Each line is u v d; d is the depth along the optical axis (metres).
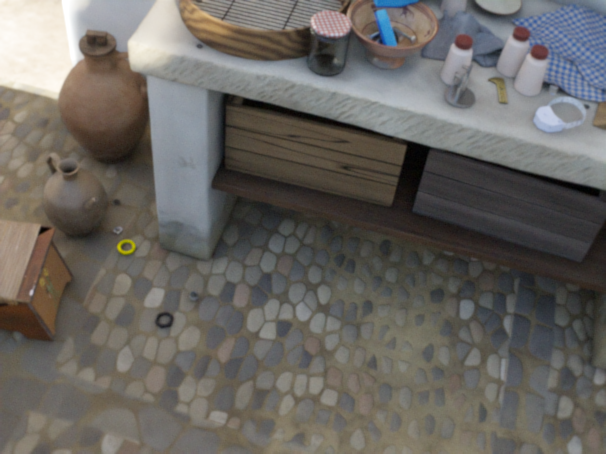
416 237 2.092
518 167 1.726
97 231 2.428
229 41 1.738
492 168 1.940
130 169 2.601
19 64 2.891
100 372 2.124
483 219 2.072
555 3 2.007
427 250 2.482
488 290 2.401
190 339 2.213
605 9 2.008
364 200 2.148
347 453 2.033
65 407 2.050
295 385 2.148
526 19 1.920
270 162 2.127
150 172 2.595
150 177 2.585
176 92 1.905
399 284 2.390
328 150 2.043
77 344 2.173
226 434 2.041
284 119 2.000
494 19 1.937
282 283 2.359
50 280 2.166
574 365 2.252
